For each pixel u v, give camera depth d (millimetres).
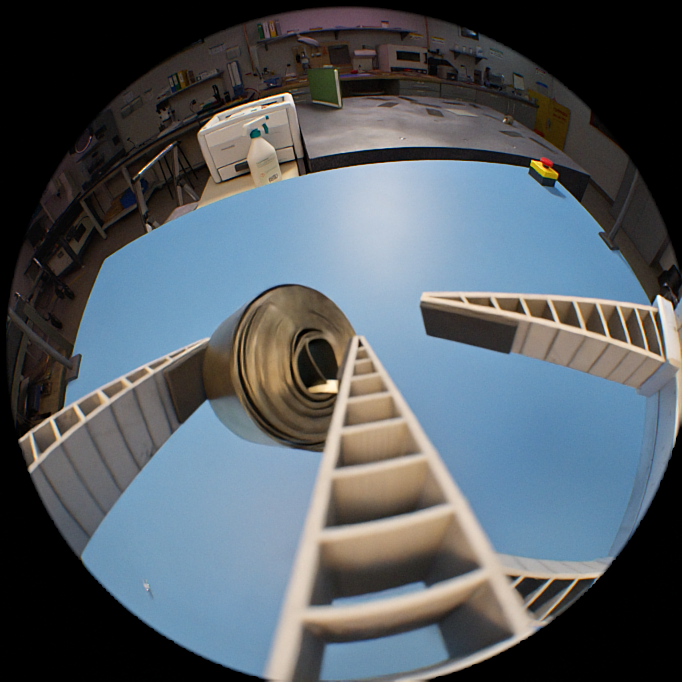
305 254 449
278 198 546
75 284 2067
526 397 308
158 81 1226
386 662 153
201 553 246
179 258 493
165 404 70
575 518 215
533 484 255
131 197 2161
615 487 213
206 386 86
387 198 510
